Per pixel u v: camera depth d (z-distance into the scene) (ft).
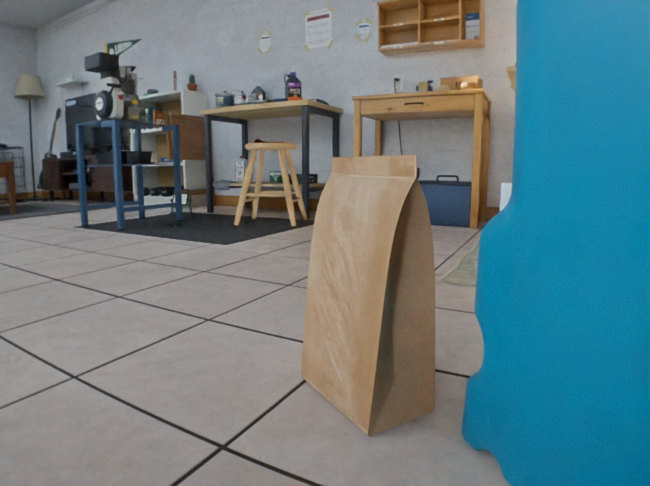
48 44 15.242
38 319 2.847
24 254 5.126
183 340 2.587
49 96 15.600
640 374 0.865
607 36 0.894
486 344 1.427
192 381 2.077
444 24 8.220
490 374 1.407
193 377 2.119
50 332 2.624
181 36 11.780
